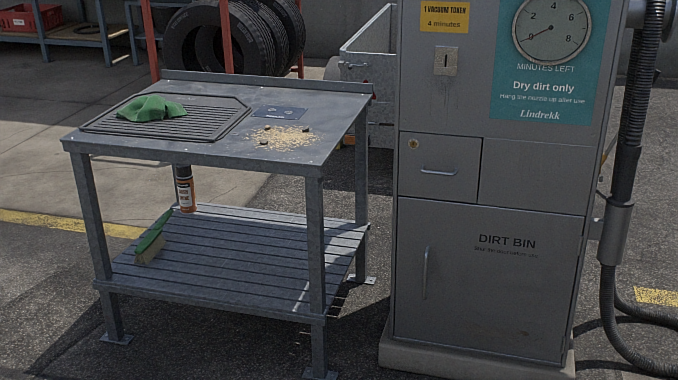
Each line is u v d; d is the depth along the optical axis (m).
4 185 3.442
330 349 2.250
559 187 1.763
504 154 1.764
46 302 2.515
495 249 1.894
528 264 1.887
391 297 2.064
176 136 1.935
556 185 1.763
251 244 2.372
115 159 3.723
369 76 3.211
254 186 3.386
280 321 2.391
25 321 2.412
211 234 2.440
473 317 2.014
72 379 2.140
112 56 5.718
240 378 2.131
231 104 2.199
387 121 3.287
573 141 1.700
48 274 2.691
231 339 2.306
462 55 1.680
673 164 3.551
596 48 1.586
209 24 3.877
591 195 1.749
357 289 2.562
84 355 2.243
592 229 1.827
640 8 1.616
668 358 2.186
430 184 1.858
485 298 1.974
